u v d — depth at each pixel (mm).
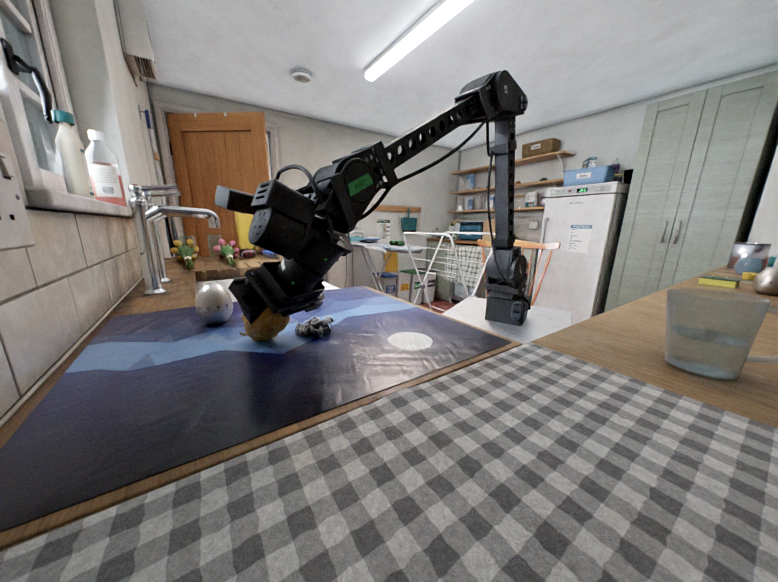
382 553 154
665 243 2130
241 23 1576
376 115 2878
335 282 3519
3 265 292
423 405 278
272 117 2772
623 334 482
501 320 762
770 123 1695
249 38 1702
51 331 362
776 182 1596
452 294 3927
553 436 241
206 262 1345
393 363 372
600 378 334
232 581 141
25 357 305
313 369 355
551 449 227
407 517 173
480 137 3563
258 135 2330
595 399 294
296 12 1491
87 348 409
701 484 197
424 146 444
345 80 2187
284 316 387
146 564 148
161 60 1939
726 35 1642
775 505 182
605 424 256
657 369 364
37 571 145
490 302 771
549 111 2743
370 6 1446
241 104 2612
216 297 488
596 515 174
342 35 1669
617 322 543
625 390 310
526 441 235
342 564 149
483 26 1584
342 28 1609
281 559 151
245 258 1515
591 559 150
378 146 366
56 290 389
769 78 1673
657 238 2164
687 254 2047
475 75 2099
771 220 1625
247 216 1584
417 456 219
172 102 2349
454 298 3904
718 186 1889
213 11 1489
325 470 206
